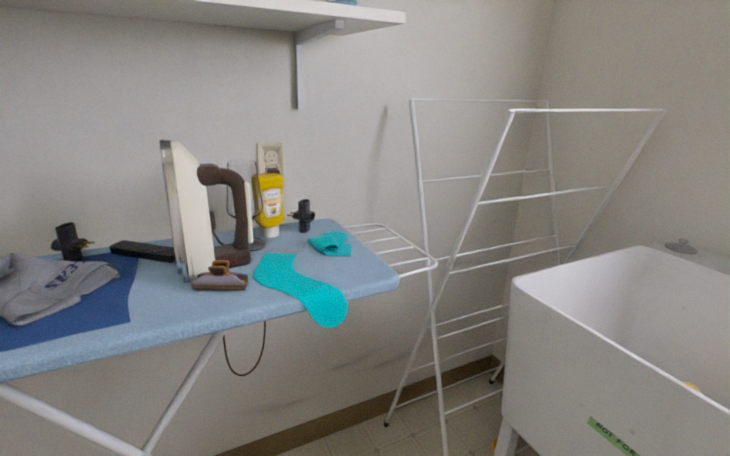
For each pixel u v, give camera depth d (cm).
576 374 68.2
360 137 111.4
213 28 86.7
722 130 92.7
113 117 83.7
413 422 150.1
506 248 155.6
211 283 66.8
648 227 110.0
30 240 84.0
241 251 76.6
